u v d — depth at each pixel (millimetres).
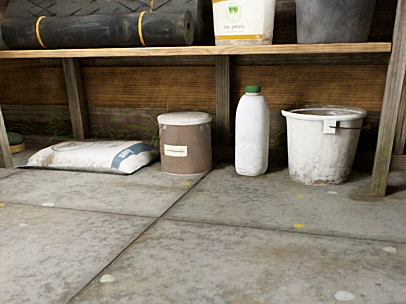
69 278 699
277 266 723
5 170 1337
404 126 1198
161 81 1406
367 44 911
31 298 646
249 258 752
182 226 892
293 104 1313
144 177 1231
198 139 1203
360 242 803
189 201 1033
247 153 1184
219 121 1354
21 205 1032
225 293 648
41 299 642
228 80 1293
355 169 1262
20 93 1592
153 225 905
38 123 1621
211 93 1374
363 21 962
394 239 811
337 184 1122
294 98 1304
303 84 1277
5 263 753
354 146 1096
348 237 828
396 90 930
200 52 1023
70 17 1109
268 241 815
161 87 1416
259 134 1156
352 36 968
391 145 980
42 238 850
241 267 722
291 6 1205
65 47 1150
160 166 1340
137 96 1457
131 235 854
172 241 825
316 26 972
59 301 636
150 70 1400
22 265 745
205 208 987
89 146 1355
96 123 1545
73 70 1434
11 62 1333
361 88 1235
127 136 1532
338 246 789
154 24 1037
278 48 967
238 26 1025
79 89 1473
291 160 1151
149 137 1507
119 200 1051
